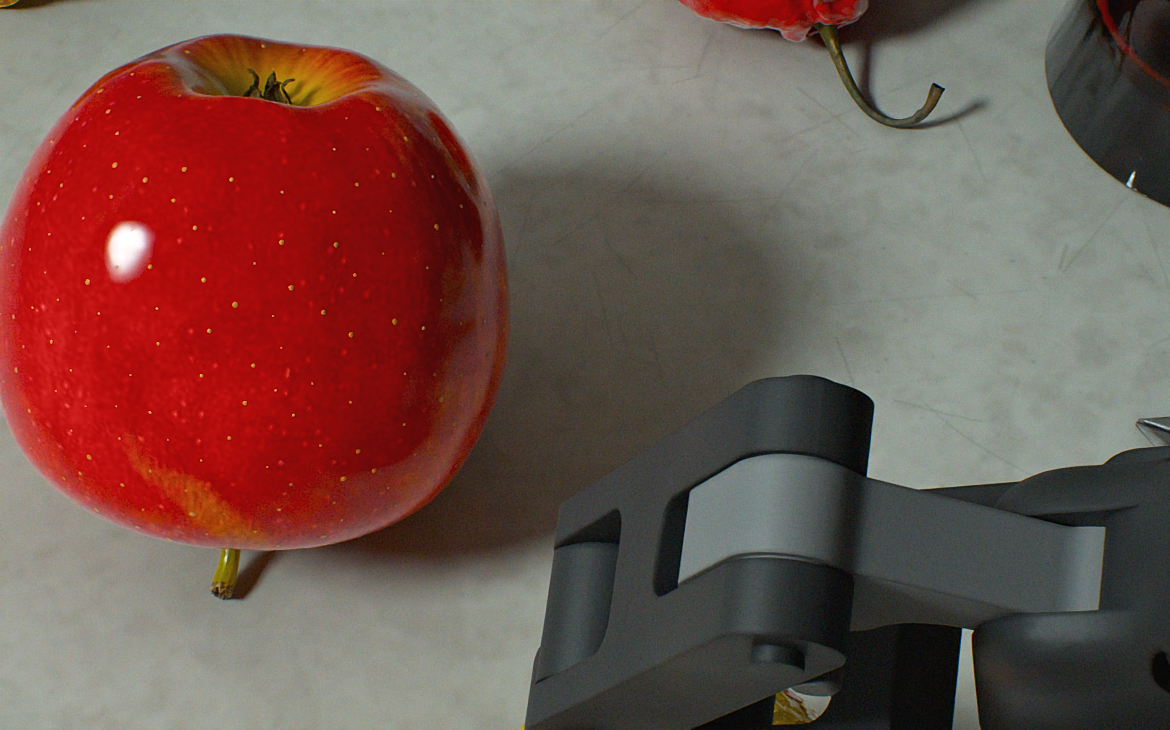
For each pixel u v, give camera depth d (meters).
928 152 0.538
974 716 0.470
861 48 0.552
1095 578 0.294
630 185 0.533
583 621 0.329
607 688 0.310
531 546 0.488
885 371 0.509
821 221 0.528
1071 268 0.522
